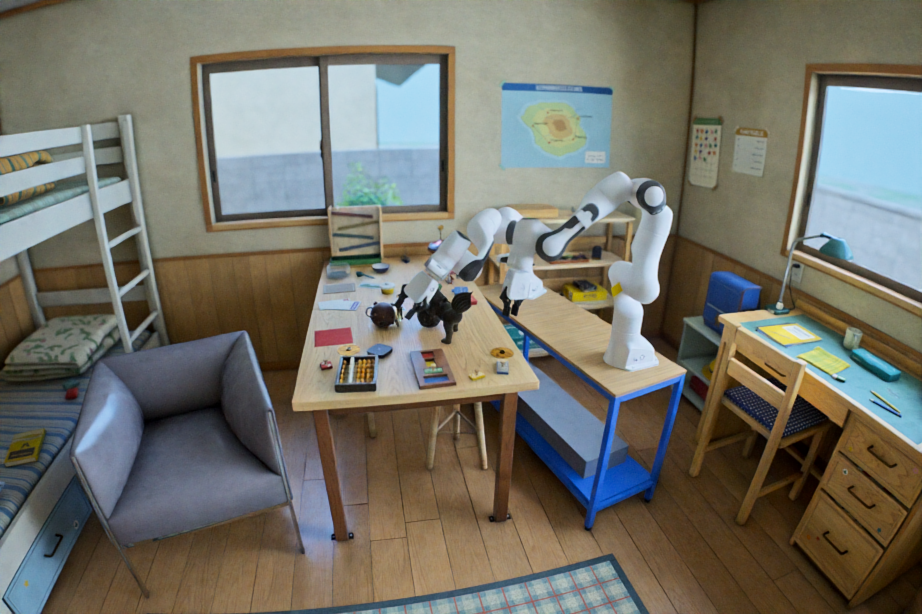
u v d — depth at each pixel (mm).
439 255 1664
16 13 1936
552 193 3014
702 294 3041
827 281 2014
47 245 2487
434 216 2917
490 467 2244
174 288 2762
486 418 2628
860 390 1434
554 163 2944
